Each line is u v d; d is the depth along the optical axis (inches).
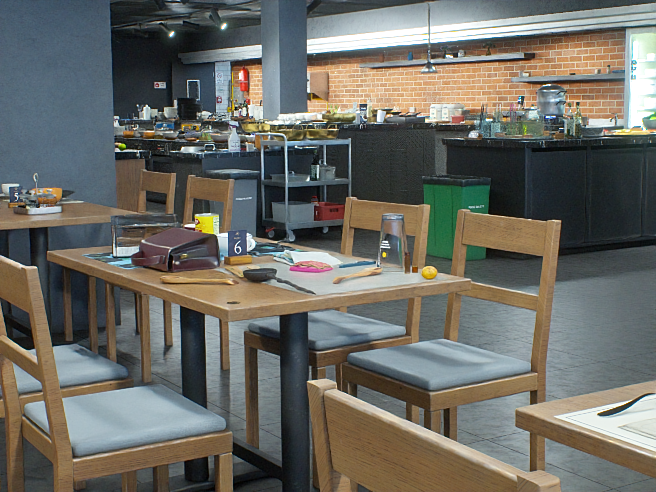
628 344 211.02
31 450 149.58
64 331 228.07
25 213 178.11
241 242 121.09
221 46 756.43
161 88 860.88
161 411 102.36
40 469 141.70
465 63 605.42
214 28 734.59
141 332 184.78
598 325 229.20
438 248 332.39
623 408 61.49
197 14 619.83
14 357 98.50
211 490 133.34
